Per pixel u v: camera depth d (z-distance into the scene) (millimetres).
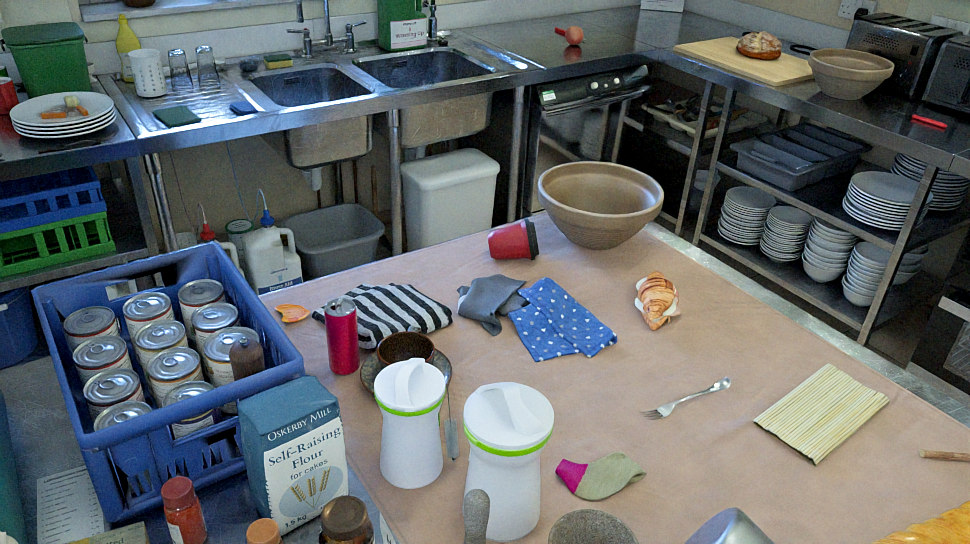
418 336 1278
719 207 3464
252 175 3067
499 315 1442
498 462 919
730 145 2956
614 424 1198
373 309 1388
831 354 1377
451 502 1052
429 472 1067
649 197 1695
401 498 1055
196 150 2886
